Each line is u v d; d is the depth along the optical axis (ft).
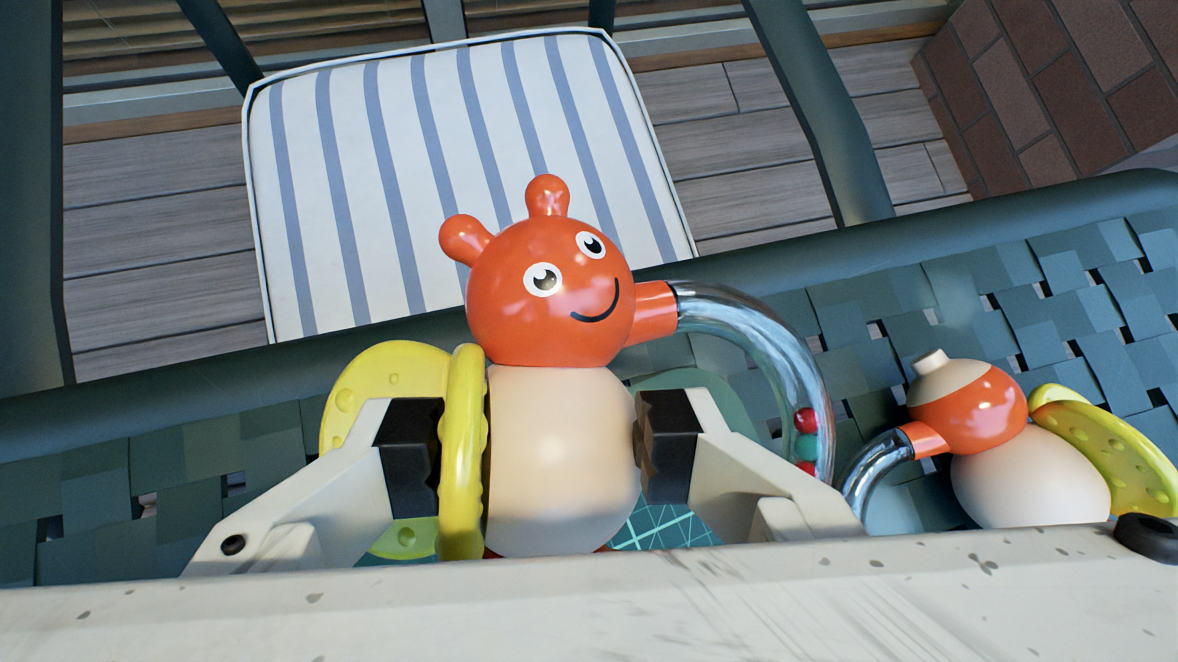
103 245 3.122
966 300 0.870
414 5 3.545
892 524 0.749
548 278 0.348
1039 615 0.171
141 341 3.041
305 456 0.707
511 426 0.341
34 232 0.961
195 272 3.129
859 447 0.785
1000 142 3.538
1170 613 0.173
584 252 0.361
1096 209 0.941
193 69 3.314
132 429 0.691
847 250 0.869
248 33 3.469
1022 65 3.305
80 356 2.938
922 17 4.180
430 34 3.369
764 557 0.192
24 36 1.032
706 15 3.807
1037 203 0.932
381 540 0.398
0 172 0.972
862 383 0.809
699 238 3.529
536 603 0.171
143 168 3.275
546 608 0.170
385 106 1.795
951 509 0.773
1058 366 0.850
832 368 0.814
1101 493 0.622
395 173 1.730
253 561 0.212
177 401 0.705
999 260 0.894
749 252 0.858
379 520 0.298
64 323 0.964
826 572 0.185
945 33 3.774
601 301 0.360
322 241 1.645
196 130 3.379
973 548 0.197
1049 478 0.628
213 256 3.212
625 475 0.358
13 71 1.015
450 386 0.292
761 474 0.266
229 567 0.210
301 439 0.710
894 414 0.802
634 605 0.171
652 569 0.186
